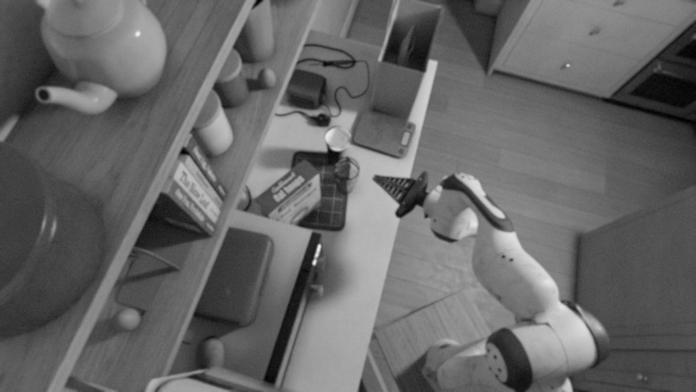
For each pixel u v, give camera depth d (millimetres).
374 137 1468
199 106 574
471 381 903
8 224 367
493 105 2679
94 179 508
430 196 1101
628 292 1816
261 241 959
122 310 708
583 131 2638
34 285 379
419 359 1301
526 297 684
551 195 2454
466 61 2806
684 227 1601
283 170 1422
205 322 970
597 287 2050
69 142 525
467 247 2305
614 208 2442
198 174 689
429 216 1116
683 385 1409
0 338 435
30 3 506
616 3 2043
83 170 512
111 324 742
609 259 2017
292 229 1067
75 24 442
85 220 444
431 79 1601
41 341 435
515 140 2586
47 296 404
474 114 2645
